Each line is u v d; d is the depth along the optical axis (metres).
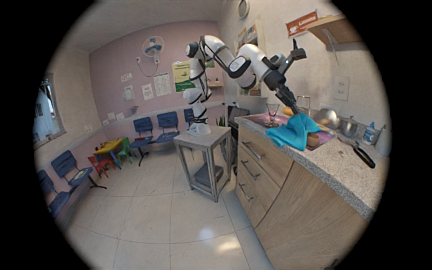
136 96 1.624
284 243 0.248
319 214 0.142
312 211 0.168
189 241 0.584
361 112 0.158
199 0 0.741
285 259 0.206
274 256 0.286
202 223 0.744
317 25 0.124
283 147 0.267
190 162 1.654
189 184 1.092
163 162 1.705
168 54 1.460
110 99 1.465
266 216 0.414
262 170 0.442
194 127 0.831
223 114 2.198
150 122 1.826
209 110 2.094
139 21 0.856
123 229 0.569
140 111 1.761
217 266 0.385
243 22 0.738
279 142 0.269
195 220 0.774
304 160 0.194
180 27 1.258
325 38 0.166
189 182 1.054
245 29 0.750
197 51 0.485
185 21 1.213
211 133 0.841
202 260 0.434
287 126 0.317
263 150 0.417
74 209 0.464
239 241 0.556
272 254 0.308
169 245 0.534
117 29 0.770
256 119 0.521
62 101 0.525
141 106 1.729
